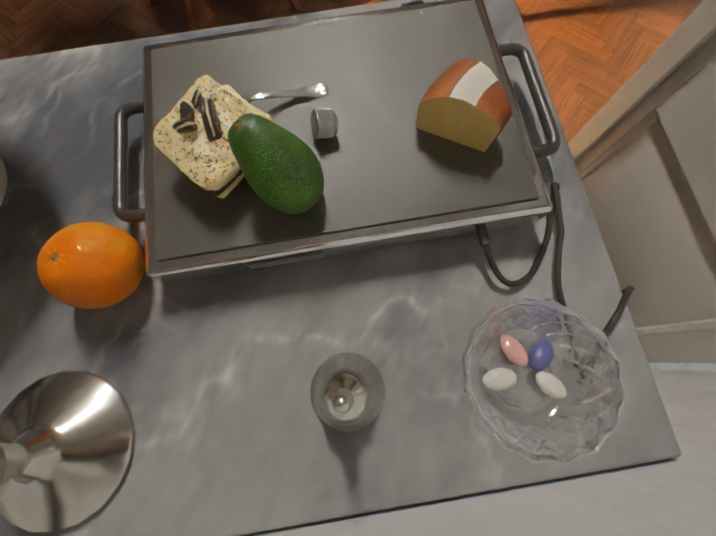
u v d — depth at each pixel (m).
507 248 0.359
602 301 0.343
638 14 1.569
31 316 0.353
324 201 0.326
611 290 0.346
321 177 0.295
